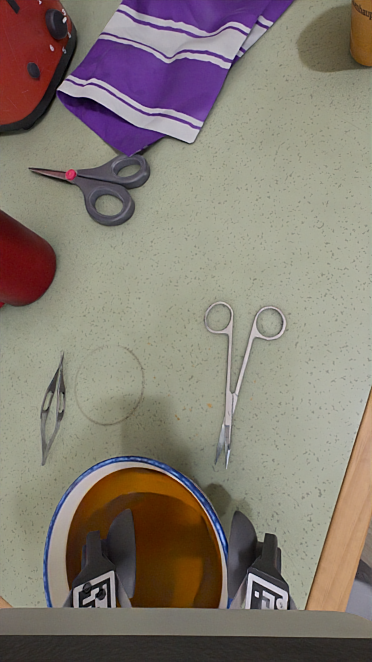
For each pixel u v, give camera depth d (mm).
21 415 299
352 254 238
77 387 287
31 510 275
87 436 273
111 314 292
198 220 285
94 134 350
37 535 268
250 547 161
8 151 390
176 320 271
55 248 332
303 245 251
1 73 326
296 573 206
